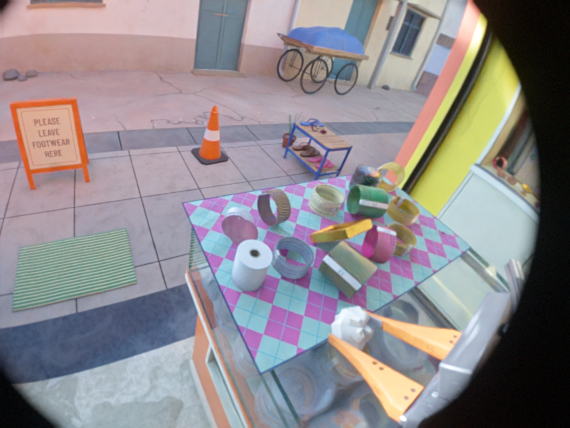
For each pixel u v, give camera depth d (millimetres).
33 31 3359
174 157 2395
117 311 1219
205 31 4612
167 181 2095
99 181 1951
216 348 498
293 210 539
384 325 291
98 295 1262
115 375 997
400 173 636
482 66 1045
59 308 1164
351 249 384
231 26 4748
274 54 5374
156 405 941
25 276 1238
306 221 519
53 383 907
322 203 524
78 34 3689
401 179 639
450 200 1315
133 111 3045
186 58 4677
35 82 3379
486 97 1074
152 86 3862
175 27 4263
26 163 1654
